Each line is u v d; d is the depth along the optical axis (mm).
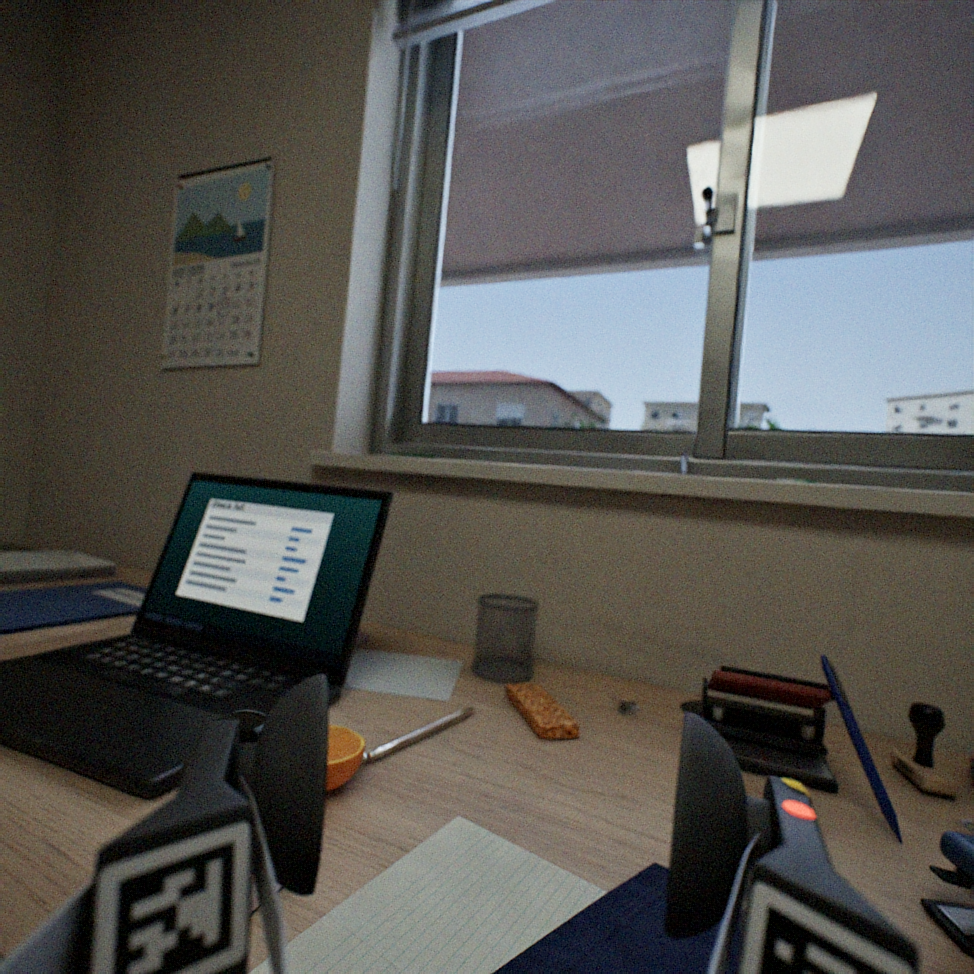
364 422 1087
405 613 925
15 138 1352
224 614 662
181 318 1193
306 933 282
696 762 100
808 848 84
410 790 424
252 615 649
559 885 333
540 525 833
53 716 457
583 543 804
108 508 1281
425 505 919
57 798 376
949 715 618
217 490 737
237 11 1174
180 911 75
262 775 99
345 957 270
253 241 1111
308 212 1063
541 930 297
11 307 1365
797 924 75
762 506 707
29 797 374
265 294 1100
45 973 64
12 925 274
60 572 1022
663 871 352
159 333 1234
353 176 1020
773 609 696
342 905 302
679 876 92
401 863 339
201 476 756
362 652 756
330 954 271
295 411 1051
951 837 336
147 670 571
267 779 98
